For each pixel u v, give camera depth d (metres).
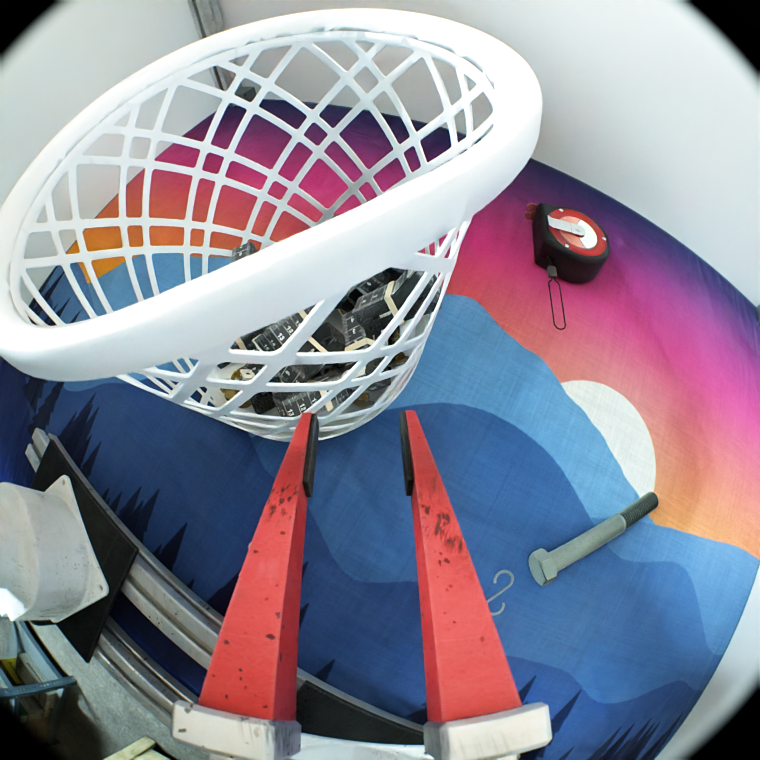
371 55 0.176
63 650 0.876
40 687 0.562
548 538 0.276
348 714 0.192
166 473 0.317
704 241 0.355
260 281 0.061
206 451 0.323
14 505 0.186
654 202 0.376
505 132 0.073
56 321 0.128
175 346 0.066
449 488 0.300
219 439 0.327
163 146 0.538
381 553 0.283
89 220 0.177
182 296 0.058
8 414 0.356
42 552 0.180
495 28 0.285
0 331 0.065
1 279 0.090
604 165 0.386
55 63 0.208
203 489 0.310
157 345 0.064
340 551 0.286
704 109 0.195
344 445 0.319
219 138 0.532
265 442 0.324
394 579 0.274
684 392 0.311
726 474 0.268
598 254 0.326
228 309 0.063
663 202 0.364
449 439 0.315
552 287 0.366
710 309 0.347
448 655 0.063
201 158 0.241
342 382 0.167
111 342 0.059
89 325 0.060
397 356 0.309
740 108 0.145
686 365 0.322
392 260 0.073
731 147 0.204
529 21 0.250
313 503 0.302
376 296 0.262
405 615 0.262
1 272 0.092
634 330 0.342
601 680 0.210
